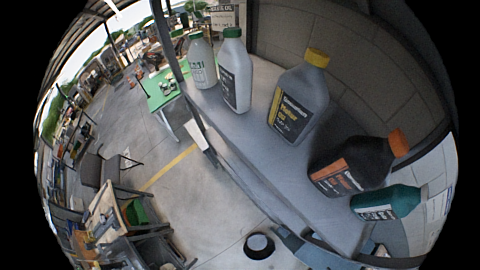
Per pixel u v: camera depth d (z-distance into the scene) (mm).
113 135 1821
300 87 178
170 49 300
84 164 602
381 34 91
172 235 1149
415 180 148
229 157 720
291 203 248
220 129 329
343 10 129
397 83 142
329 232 205
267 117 349
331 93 395
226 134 322
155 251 757
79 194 937
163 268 618
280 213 580
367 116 310
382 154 93
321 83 154
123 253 344
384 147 92
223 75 269
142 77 2825
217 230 1244
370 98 265
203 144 1106
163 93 1209
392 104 195
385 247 313
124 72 3487
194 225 1252
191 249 1089
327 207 236
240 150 302
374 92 239
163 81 1334
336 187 194
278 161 291
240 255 1095
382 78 185
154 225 929
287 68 483
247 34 450
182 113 2029
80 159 1415
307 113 196
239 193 1467
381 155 95
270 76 446
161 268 594
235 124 336
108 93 2774
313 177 244
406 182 201
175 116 2001
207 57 302
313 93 167
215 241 1173
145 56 1103
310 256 467
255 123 339
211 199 1421
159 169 1560
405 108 150
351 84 301
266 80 431
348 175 153
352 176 146
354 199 224
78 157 1283
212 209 1364
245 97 298
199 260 1021
